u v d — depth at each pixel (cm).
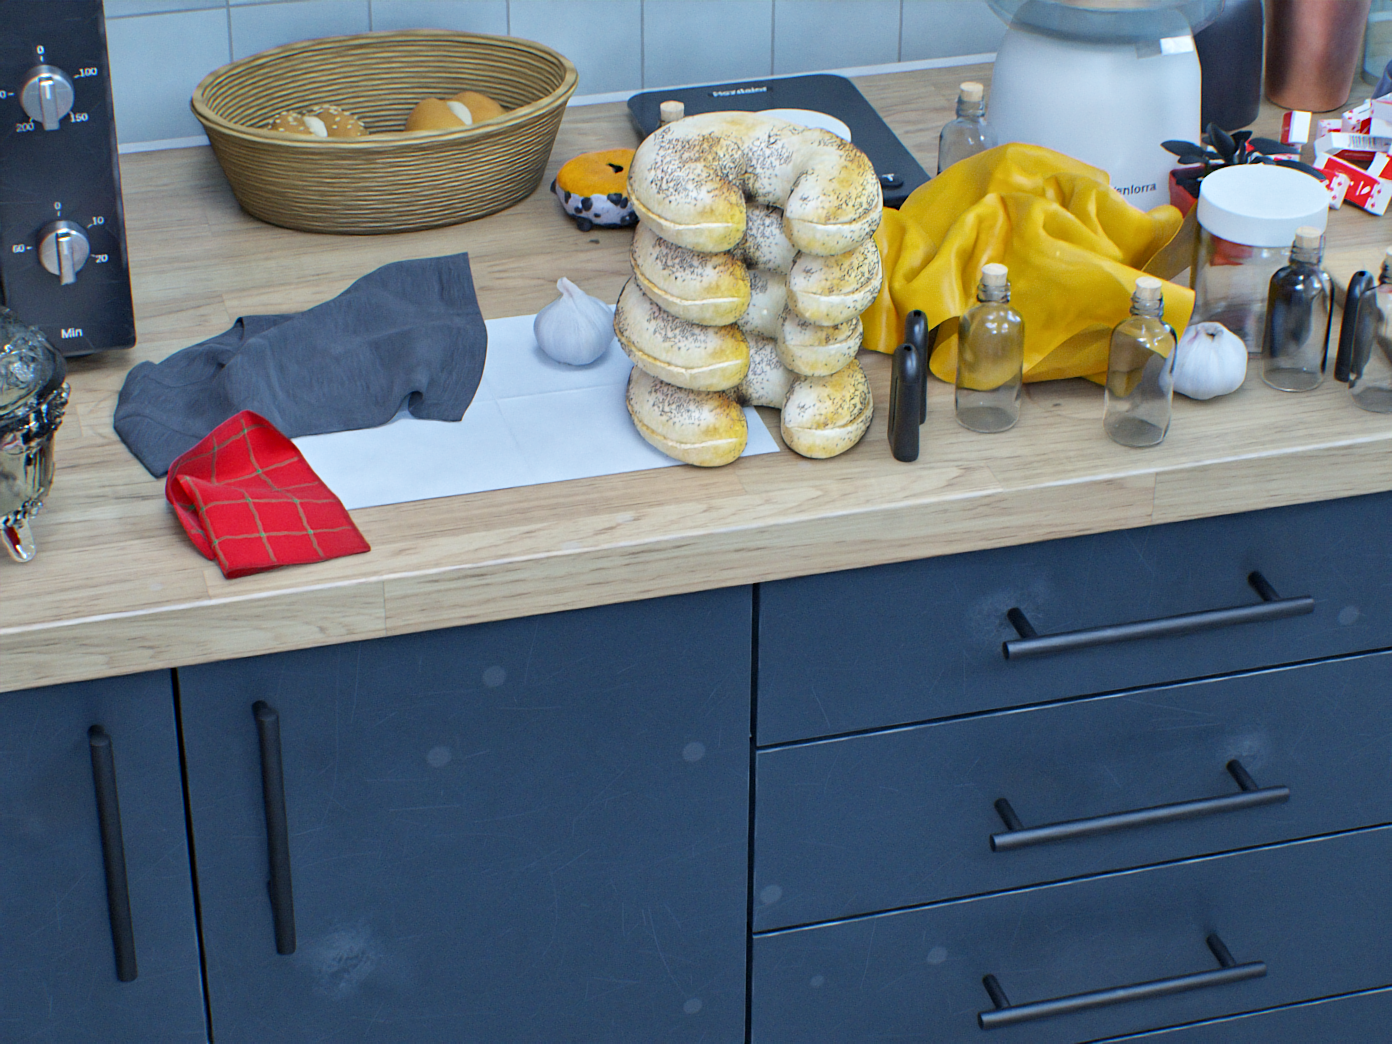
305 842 182.2
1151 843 200.9
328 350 190.5
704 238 171.9
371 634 171.4
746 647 183.9
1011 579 186.8
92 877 179.3
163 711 174.9
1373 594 195.4
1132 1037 209.4
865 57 231.0
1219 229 188.7
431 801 183.2
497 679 180.1
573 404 186.7
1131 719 195.1
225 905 182.9
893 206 210.2
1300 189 190.4
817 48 229.5
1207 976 202.6
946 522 178.4
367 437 183.0
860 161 175.4
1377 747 202.1
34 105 177.8
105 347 188.3
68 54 178.3
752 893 193.9
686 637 182.4
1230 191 190.0
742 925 194.8
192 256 203.9
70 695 172.7
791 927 196.4
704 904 193.0
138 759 176.1
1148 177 206.9
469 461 180.6
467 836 185.3
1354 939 210.5
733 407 179.4
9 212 182.2
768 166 177.2
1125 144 205.3
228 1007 186.8
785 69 229.6
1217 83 220.3
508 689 180.7
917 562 184.3
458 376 189.2
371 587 169.8
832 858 194.0
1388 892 209.1
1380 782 203.8
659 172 173.0
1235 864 203.9
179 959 184.0
